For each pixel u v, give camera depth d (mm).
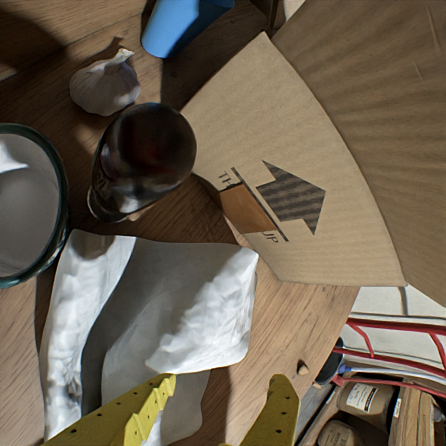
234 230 260
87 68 163
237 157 187
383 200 124
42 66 173
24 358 143
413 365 641
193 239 236
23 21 130
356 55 68
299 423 1395
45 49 164
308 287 305
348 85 87
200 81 262
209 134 188
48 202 170
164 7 163
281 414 66
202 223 243
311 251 207
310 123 130
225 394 230
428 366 604
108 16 191
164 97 238
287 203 187
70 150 188
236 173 201
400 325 529
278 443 51
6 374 135
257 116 150
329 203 160
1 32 126
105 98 171
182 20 178
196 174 238
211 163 212
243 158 184
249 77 132
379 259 160
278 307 277
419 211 96
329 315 322
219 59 280
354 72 77
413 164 82
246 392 243
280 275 269
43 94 175
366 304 941
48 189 171
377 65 63
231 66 133
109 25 209
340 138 124
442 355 525
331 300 327
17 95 161
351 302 353
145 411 73
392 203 117
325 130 127
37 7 130
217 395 225
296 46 94
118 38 216
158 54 230
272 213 206
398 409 1100
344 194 147
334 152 132
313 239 195
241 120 160
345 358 1667
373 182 123
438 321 699
